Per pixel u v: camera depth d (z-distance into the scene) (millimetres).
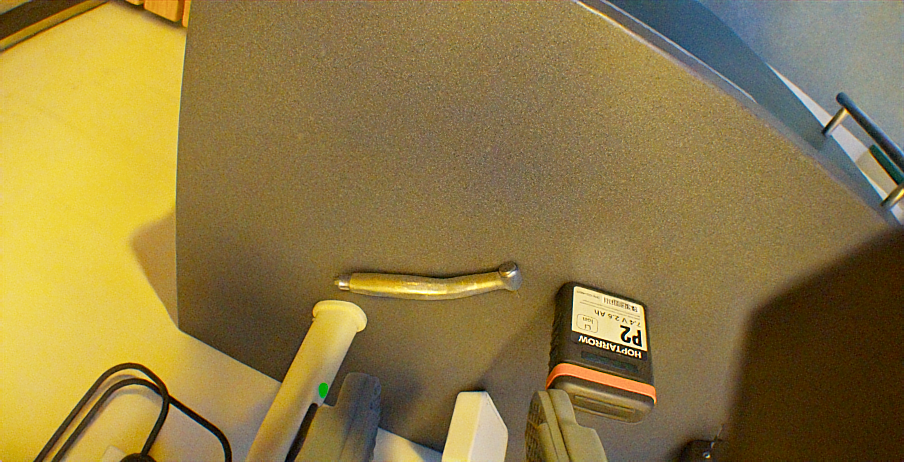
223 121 264
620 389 229
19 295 368
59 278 401
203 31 230
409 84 228
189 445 365
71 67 592
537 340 321
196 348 427
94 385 334
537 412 149
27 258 394
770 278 250
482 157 245
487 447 352
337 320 329
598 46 198
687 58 207
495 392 370
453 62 217
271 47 230
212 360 427
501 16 199
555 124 225
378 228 289
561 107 219
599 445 125
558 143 231
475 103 228
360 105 241
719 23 701
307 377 292
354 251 306
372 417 132
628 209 245
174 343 420
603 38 195
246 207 303
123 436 342
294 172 277
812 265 238
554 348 252
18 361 331
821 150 315
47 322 368
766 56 948
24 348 341
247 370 436
